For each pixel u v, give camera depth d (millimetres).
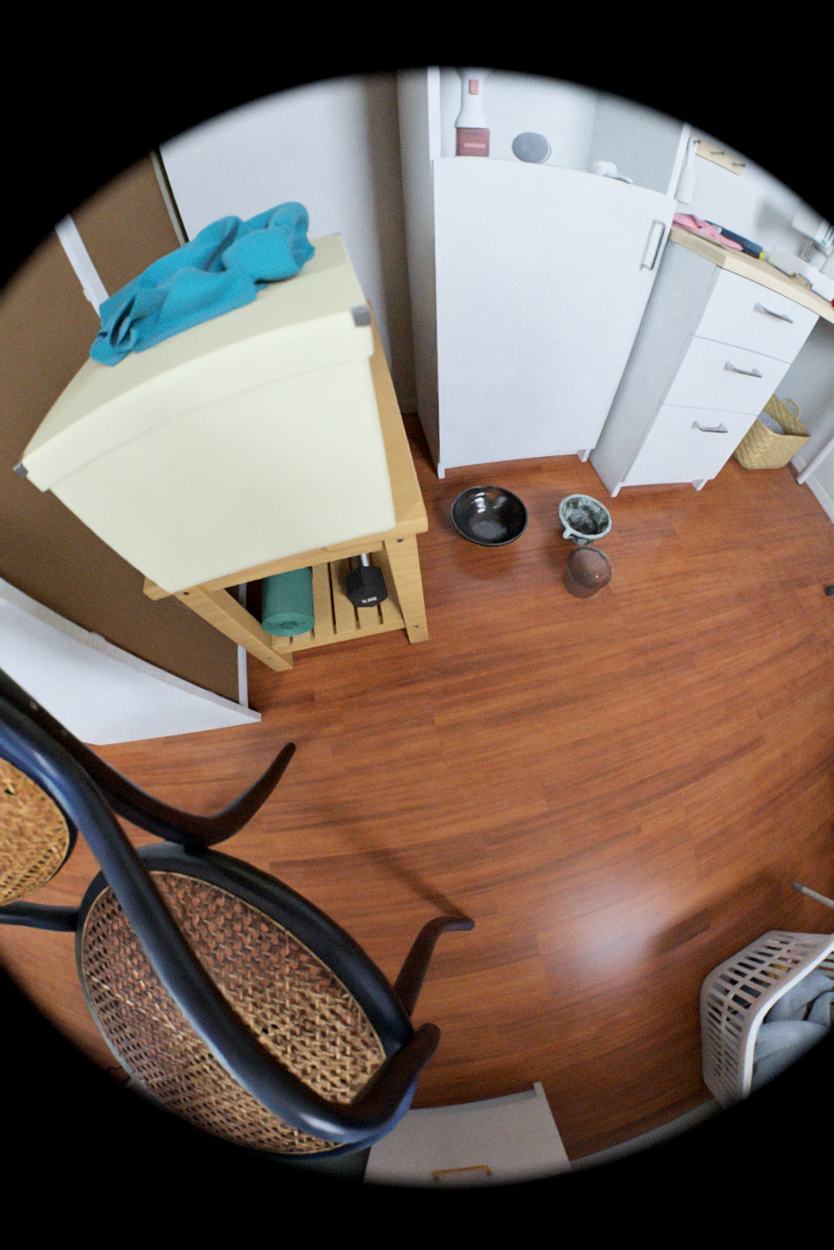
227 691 690
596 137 347
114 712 544
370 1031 236
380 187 497
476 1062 479
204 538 343
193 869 299
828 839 613
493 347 677
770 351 524
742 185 373
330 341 205
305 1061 212
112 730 648
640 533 992
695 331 508
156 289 188
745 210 453
